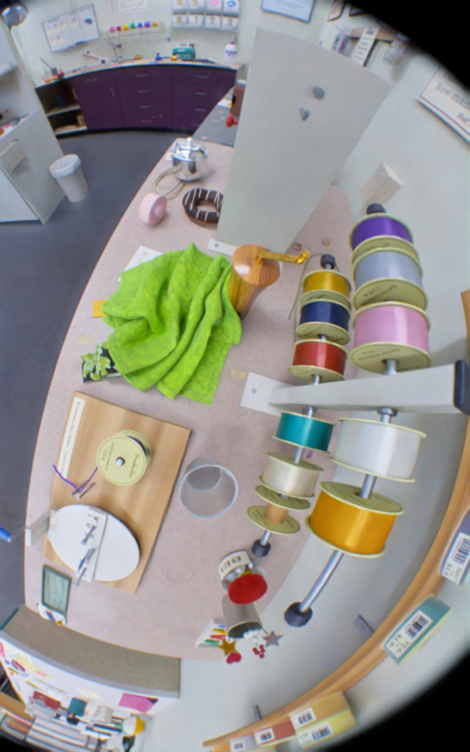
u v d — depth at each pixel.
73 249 1.393
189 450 0.360
